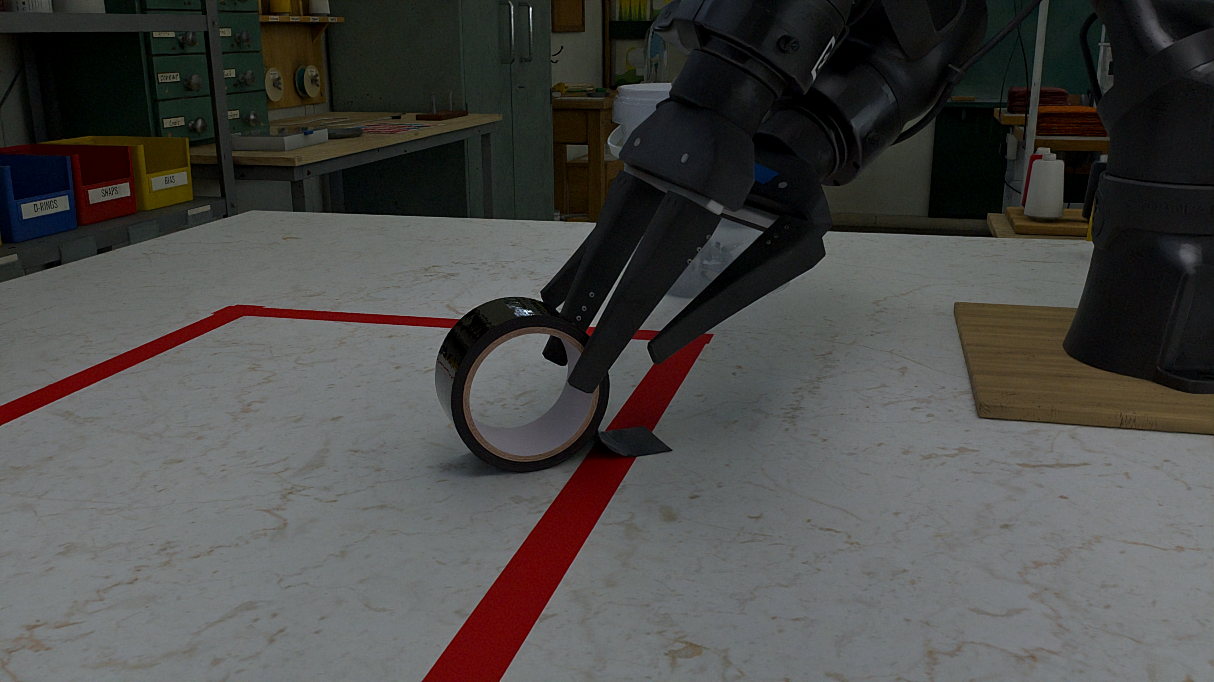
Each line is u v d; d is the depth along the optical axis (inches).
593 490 24.59
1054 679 17.32
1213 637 18.47
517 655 18.11
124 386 32.07
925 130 244.91
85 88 89.60
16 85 87.54
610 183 242.78
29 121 89.12
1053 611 19.35
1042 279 45.02
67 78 89.79
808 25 23.92
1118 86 30.48
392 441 27.63
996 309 38.37
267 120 104.35
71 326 38.72
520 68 149.75
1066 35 231.34
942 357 34.40
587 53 244.85
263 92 103.37
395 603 19.78
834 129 28.84
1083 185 238.74
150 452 26.99
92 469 25.95
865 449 26.90
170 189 82.45
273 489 24.76
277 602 19.84
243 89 100.19
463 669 17.71
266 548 21.92
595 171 181.51
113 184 76.47
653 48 240.83
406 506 23.84
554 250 51.59
